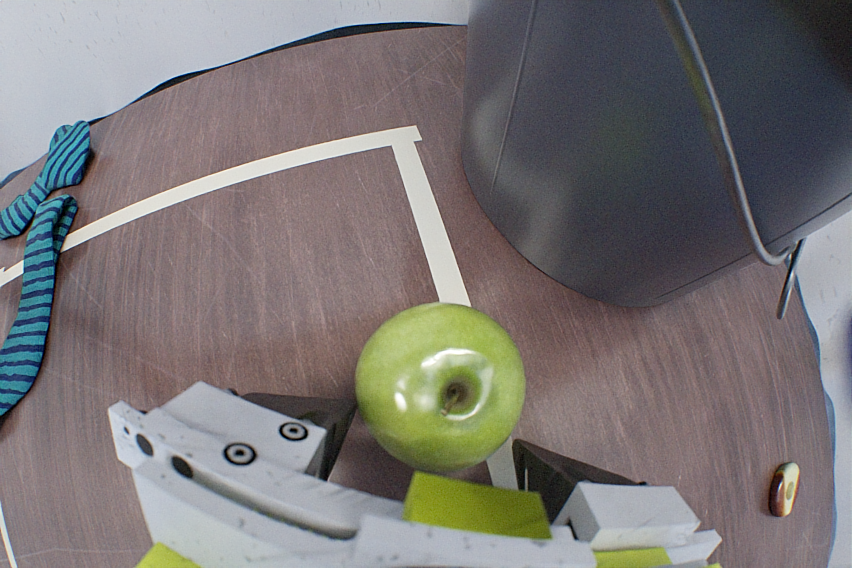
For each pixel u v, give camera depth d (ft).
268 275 0.670
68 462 0.471
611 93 0.293
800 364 0.624
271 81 0.911
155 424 0.209
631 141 0.319
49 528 0.384
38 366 0.534
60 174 0.699
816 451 0.507
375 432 0.421
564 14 0.267
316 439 0.272
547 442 0.569
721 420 0.575
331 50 0.979
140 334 0.606
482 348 0.415
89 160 0.802
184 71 0.945
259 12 0.847
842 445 0.462
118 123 0.866
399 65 0.946
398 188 0.760
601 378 0.616
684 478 0.530
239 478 0.197
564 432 0.576
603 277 0.575
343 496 0.213
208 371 0.591
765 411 0.576
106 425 0.523
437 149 0.810
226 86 0.909
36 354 0.532
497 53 0.411
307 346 0.621
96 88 0.767
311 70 0.931
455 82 0.921
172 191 0.746
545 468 0.361
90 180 0.768
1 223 0.616
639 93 0.266
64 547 0.376
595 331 0.652
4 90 0.487
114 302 0.628
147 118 0.865
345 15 1.007
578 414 0.589
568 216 0.502
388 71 0.932
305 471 0.236
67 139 0.708
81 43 0.587
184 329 0.618
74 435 0.500
